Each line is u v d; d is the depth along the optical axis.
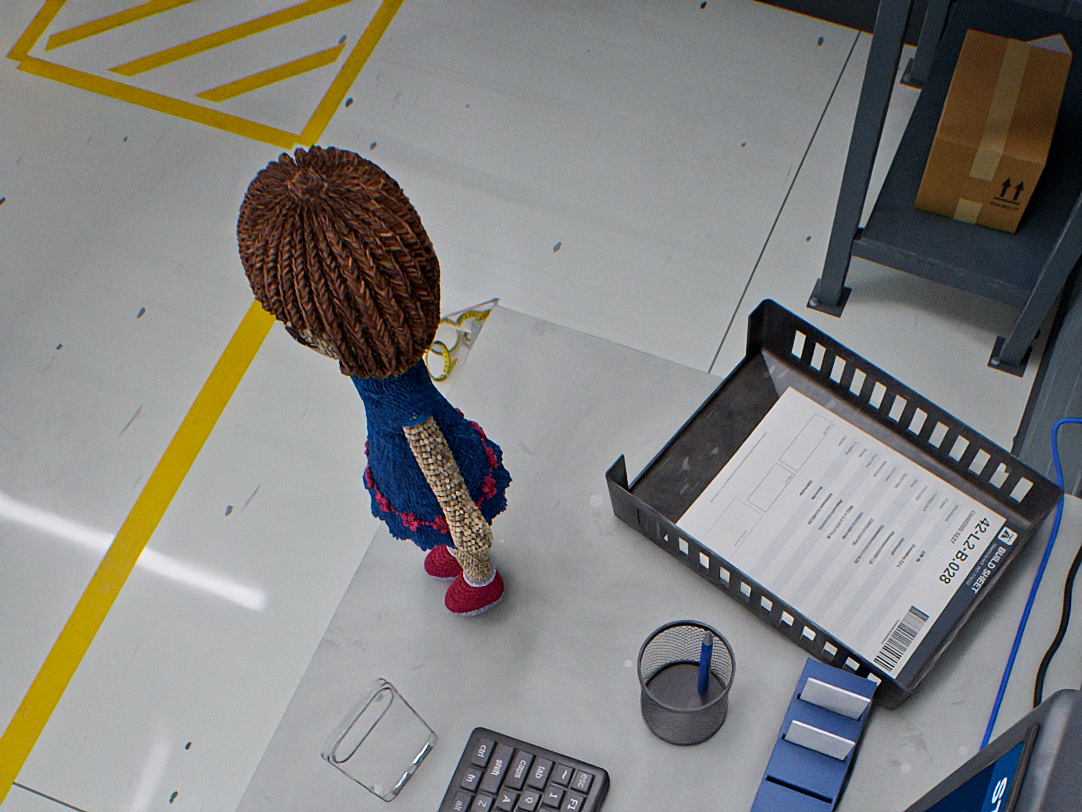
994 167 1.654
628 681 0.809
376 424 0.577
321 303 0.435
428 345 0.501
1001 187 1.688
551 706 0.804
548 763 0.768
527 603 0.826
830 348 0.822
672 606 0.825
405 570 0.834
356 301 0.440
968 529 0.836
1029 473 0.787
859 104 1.517
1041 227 1.779
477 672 0.812
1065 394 1.518
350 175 0.426
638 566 0.834
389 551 0.839
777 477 0.848
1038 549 0.836
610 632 0.819
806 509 0.841
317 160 0.430
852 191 1.680
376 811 0.784
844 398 0.863
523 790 0.770
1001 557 0.829
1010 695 0.804
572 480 0.854
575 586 0.830
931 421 0.814
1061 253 1.638
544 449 0.862
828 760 0.745
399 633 0.820
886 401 0.830
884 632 0.813
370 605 0.827
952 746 0.794
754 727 0.799
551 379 0.879
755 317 0.827
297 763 0.794
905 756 0.792
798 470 0.850
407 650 0.817
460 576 0.793
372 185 0.433
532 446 0.862
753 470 0.850
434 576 0.811
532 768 0.774
